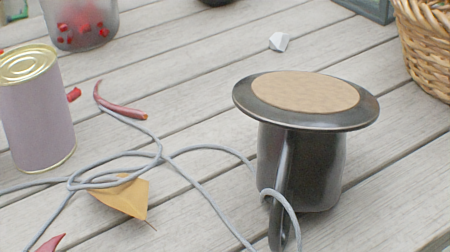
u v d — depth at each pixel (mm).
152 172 481
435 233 394
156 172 480
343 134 390
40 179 485
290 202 389
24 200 462
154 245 407
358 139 497
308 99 381
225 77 615
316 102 376
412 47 534
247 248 394
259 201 438
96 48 709
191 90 597
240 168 475
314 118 350
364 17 723
